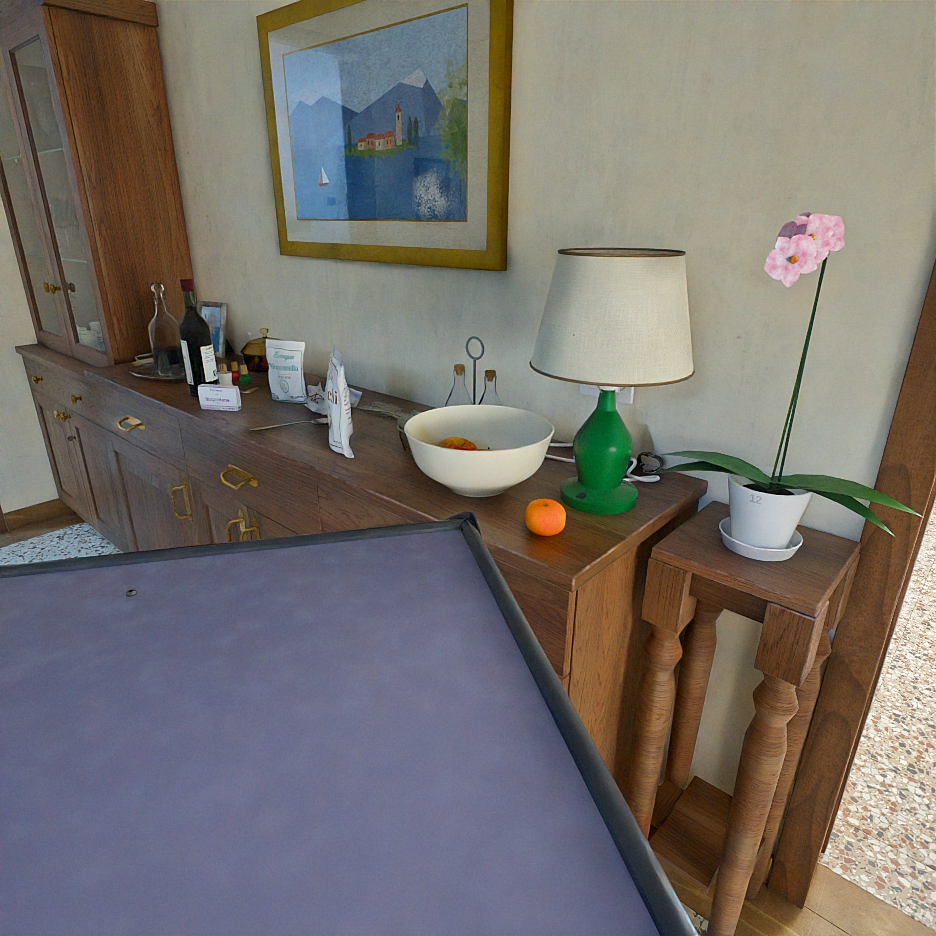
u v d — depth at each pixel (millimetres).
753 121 960
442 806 286
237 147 1873
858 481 999
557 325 921
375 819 280
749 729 979
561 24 1117
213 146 1957
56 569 474
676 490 1115
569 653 931
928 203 849
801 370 881
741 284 1035
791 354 1014
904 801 1512
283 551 503
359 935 235
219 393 1548
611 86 1088
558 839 271
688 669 1220
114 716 338
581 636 944
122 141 1983
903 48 822
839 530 1039
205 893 250
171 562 488
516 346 1381
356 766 307
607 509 1022
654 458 1230
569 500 1050
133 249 2085
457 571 475
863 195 894
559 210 1220
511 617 413
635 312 866
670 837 1205
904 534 966
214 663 378
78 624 414
